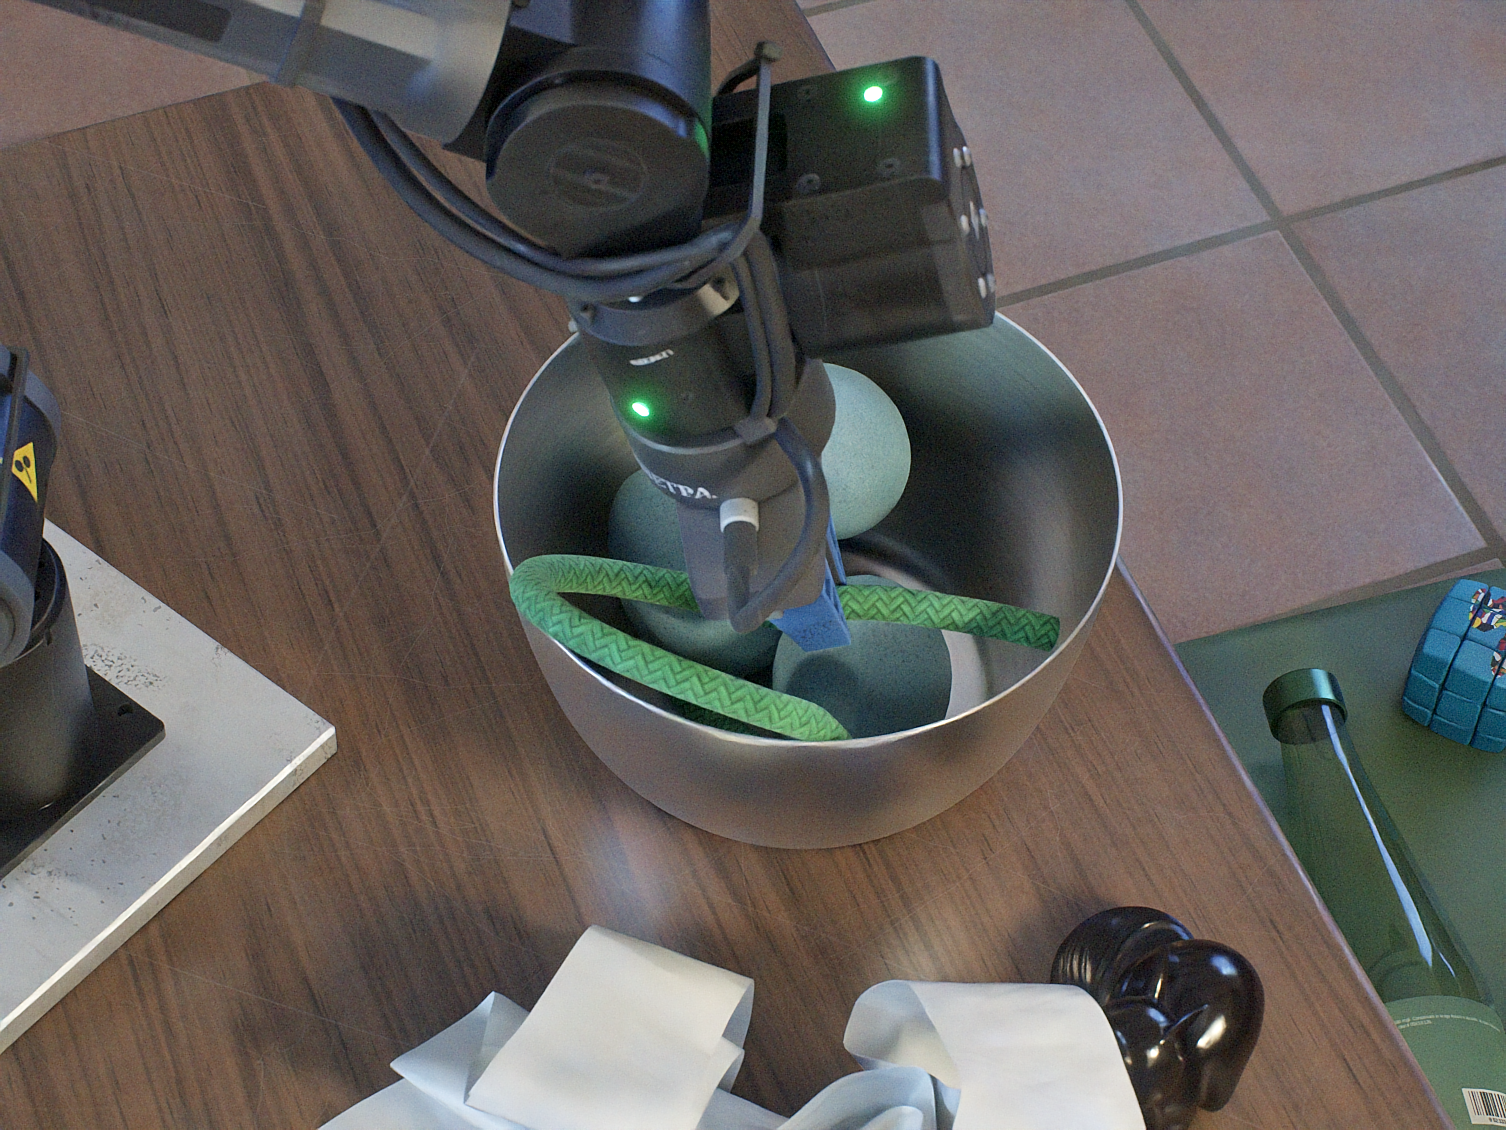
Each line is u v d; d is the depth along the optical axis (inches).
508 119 36.53
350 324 52.37
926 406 48.77
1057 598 47.55
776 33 56.34
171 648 47.95
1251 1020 44.07
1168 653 48.95
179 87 97.38
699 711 47.51
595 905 46.23
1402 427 90.68
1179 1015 43.77
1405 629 63.72
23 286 52.70
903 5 99.90
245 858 46.57
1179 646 63.56
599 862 46.64
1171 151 96.62
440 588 49.38
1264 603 87.10
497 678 48.45
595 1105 41.79
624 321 39.04
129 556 49.62
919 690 46.05
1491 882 60.42
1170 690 48.55
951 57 98.66
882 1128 43.16
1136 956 45.20
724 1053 43.04
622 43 36.33
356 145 54.63
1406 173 96.24
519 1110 41.78
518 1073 41.89
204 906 46.10
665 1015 43.15
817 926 46.10
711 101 39.00
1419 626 63.77
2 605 41.85
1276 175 96.10
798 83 38.80
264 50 35.94
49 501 50.20
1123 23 99.67
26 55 98.01
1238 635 63.69
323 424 51.17
